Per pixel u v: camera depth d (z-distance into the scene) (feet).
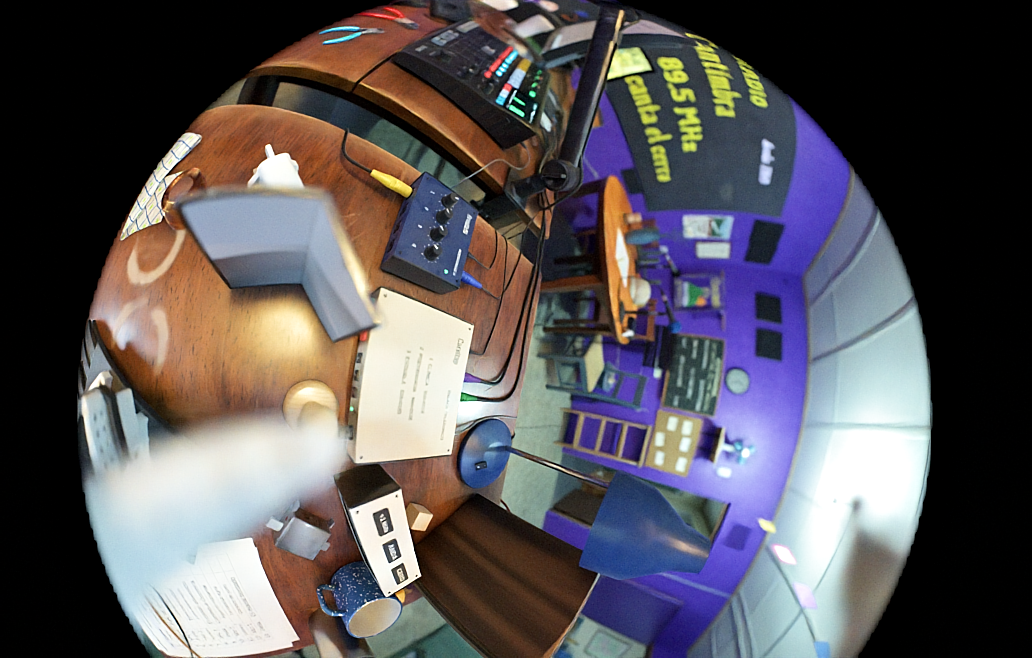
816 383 3.010
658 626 5.386
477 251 1.003
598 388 8.211
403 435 0.787
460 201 0.697
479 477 1.315
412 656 4.095
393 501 0.678
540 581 0.856
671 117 1.441
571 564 0.903
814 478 2.634
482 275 1.071
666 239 5.240
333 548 0.737
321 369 0.626
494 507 1.283
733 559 4.677
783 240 2.527
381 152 0.485
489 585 0.868
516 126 0.686
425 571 0.947
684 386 6.221
